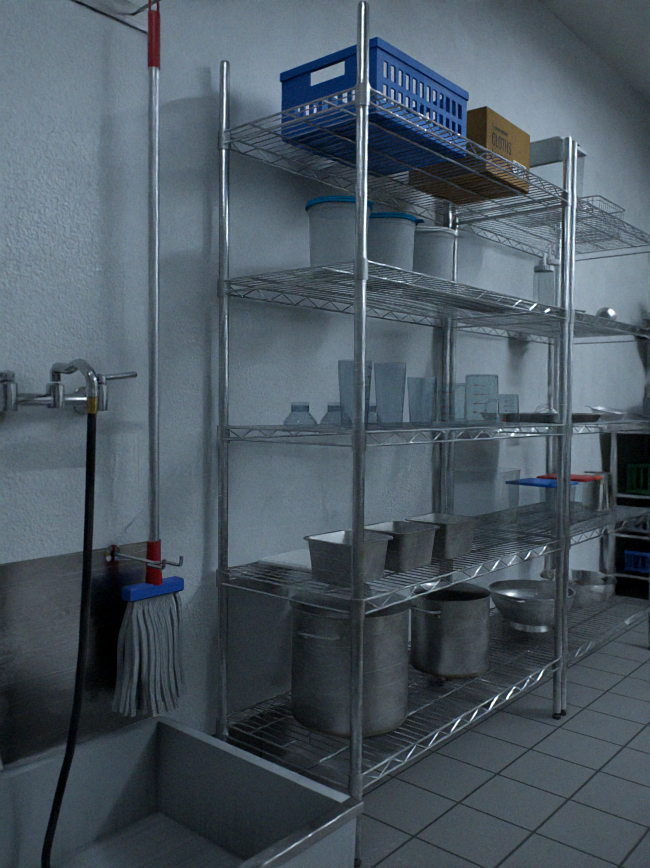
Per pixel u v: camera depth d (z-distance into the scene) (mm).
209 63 1885
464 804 1915
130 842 1667
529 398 3272
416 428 1844
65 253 1606
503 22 3003
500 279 3046
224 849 1636
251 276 1812
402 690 1900
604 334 3219
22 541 1552
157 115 1658
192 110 1849
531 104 3205
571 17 3362
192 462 1881
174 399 1834
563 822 1836
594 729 2366
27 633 1562
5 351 1513
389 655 1855
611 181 3907
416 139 1918
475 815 1864
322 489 2257
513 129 2294
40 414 1574
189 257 1855
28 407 1553
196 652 1909
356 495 1621
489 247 2971
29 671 1568
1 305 1504
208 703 1944
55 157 1582
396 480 2542
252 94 1997
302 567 1911
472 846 1733
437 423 2373
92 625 1677
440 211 2698
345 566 1740
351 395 2348
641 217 4260
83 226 1636
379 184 2424
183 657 1878
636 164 4175
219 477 1902
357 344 1611
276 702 2134
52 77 1572
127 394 1732
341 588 1757
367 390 2408
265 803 1558
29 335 1550
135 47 1721
